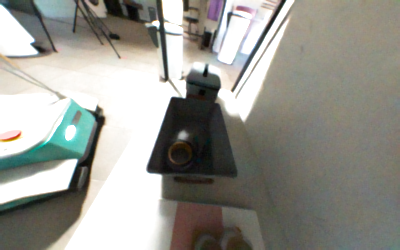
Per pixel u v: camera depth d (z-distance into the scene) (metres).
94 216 0.205
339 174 0.203
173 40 0.755
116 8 3.163
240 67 1.959
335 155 0.212
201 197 0.261
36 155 0.252
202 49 2.349
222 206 0.233
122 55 1.244
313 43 0.287
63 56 0.956
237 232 0.203
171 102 0.353
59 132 0.298
